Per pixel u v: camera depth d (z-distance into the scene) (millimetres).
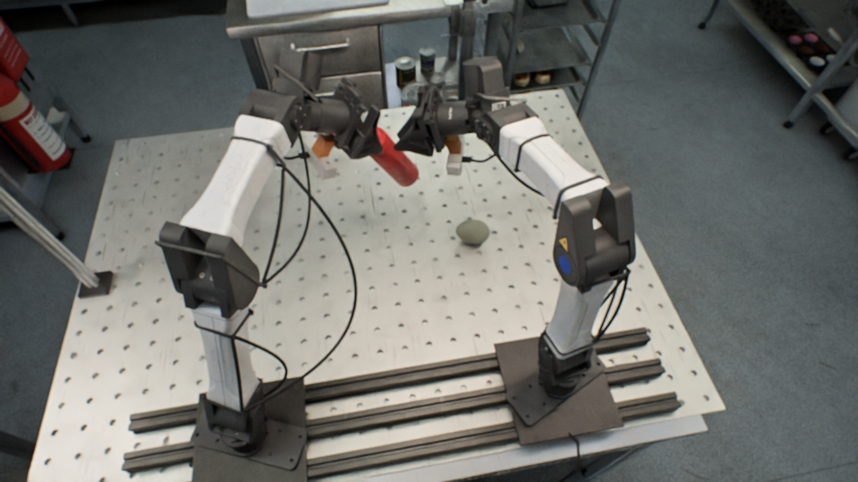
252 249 1172
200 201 631
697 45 2994
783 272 2087
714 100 2709
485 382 993
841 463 1664
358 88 1827
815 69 2428
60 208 2266
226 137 1385
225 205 627
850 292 2034
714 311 1982
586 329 776
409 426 944
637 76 2825
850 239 2185
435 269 1143
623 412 931
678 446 1692
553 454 919
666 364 1016
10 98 1736
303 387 949
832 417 1750
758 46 2989
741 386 1810
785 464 1661
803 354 1881
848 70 2477
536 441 895
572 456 918
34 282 2046
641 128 2582
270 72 1706
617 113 2647
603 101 2701
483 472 901
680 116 2635
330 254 1165
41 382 1809
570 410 926
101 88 2745
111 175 1303
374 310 1096
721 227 2219
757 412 1758
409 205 1250
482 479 1630
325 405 966
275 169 1318
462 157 936
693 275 2077
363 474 896
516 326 1062
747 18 2735
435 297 1101
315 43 1650
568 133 1400
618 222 636
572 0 1942
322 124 806
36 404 1764
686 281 2060
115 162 1329
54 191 2323
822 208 2283
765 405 1772
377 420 920
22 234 2183
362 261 1154
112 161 1331
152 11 3178
